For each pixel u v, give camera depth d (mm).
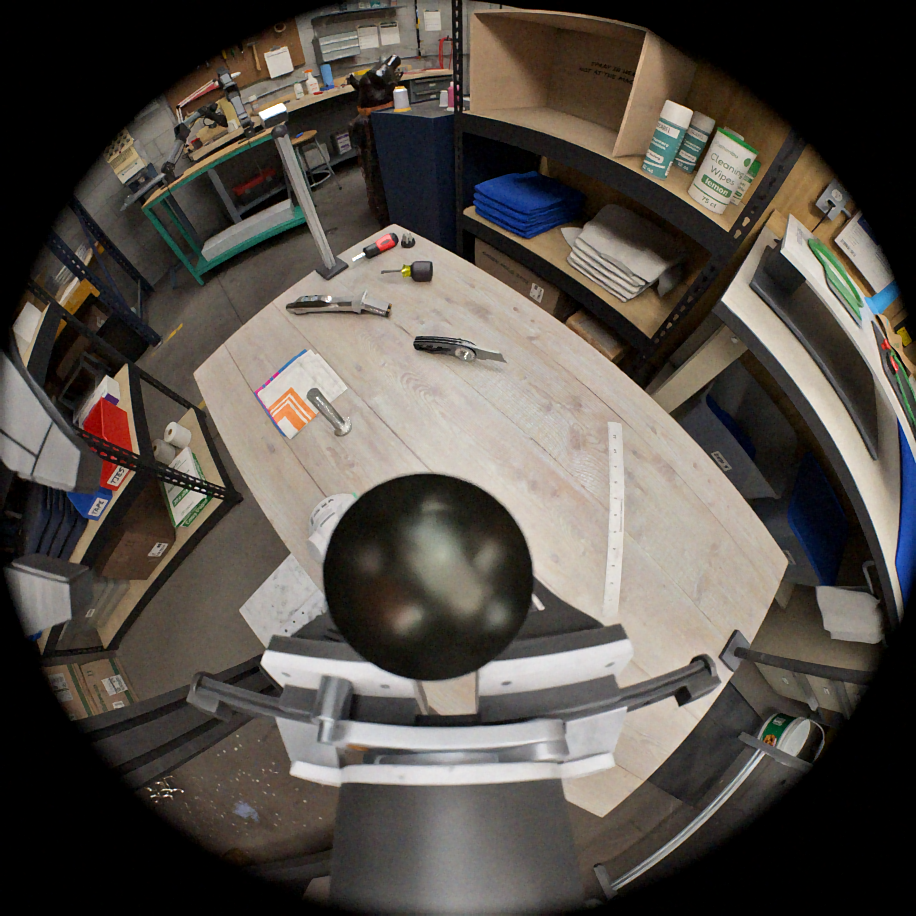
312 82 1172
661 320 814
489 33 311
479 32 303
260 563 1074
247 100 1031
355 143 1055
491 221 945
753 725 735
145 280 1570
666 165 399
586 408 475
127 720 88
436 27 1101
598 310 875
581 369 498
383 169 959
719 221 400
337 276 579
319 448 458
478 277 566
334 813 707
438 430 465
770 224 447
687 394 555
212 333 1462
